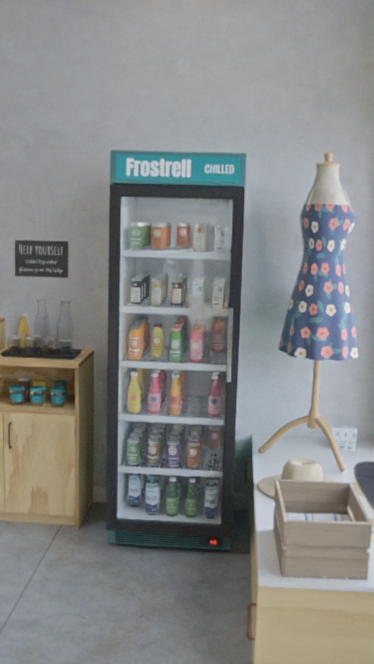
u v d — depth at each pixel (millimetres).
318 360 3494
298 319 3557
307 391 4118
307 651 2539
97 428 4243
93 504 4262
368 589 2486
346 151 3900
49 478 3889
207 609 3164
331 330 3506
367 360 4066
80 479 3928
